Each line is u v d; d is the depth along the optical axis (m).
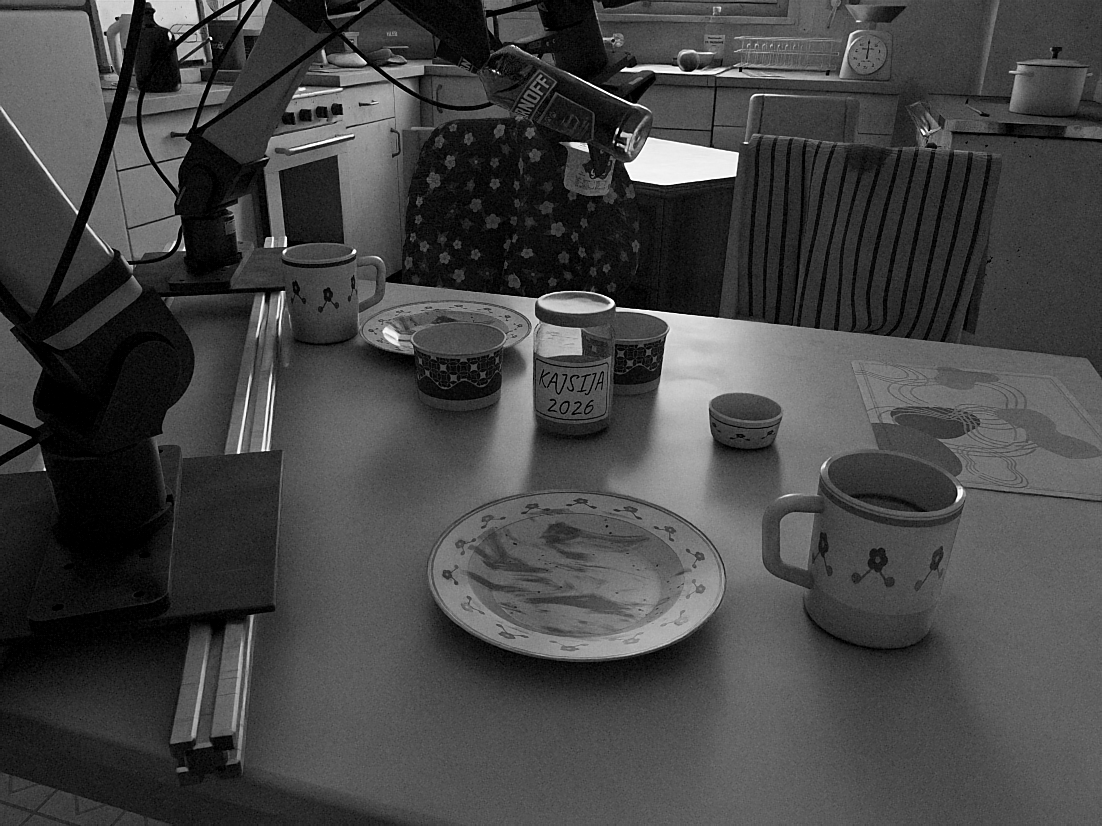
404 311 1.041
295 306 0.967
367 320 1.002
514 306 1.121
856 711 0.479
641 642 0.502
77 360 0.479
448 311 1.052
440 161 1.566
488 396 0.834
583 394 0.755
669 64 3.835
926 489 0.542
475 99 3.592
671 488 0.700
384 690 0.488
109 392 0.494
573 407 0.759
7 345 1.837
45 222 0.456
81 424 0.523
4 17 1.727
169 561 0.516
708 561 0.576
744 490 0.699
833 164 1.431
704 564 0.574
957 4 3.468
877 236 1.460
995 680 0.503
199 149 1.030
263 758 0.442
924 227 1.418
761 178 1.504
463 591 0.545
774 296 1.553
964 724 0.471
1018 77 2.469
